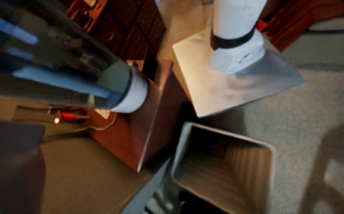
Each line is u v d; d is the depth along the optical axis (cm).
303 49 56.7
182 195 78.3
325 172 53.5
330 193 50.3
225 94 30.9
